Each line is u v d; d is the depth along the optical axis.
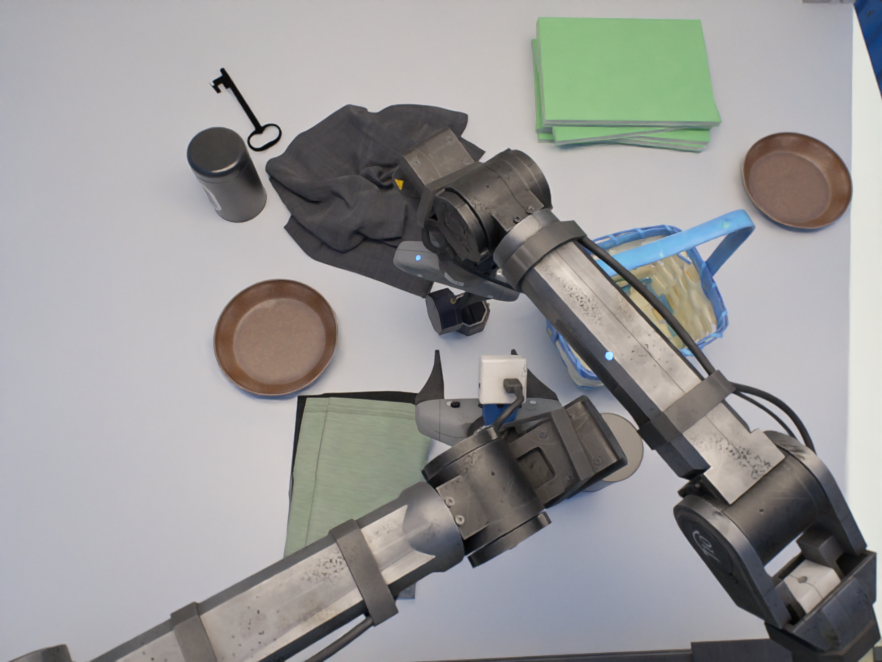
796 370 0.840
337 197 0.869
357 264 0.867
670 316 0.461
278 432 0.796
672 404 0.433
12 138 0.916
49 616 0.724
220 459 0.783
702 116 0.895
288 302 0.845
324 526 0.742
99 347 0.823
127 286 0.851
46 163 0.905
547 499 0.460
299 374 0.815
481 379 0.525
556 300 0.463
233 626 0.354
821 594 0.432
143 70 0.959
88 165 0.906
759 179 0.924
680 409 0.429
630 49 0.928
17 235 0.869
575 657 0.699
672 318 0.460
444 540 0.394
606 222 0.901
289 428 0.798
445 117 0.942
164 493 0.769
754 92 0.978
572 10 1.018
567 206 0.907
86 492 0.767
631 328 0.452
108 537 0.752
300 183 0.865
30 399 0.800
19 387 0.804
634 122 0.896
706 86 0.911
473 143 0.935
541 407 0.592
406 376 0.823
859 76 0.993
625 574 0.755
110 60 0.963
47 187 0.893
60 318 0.834
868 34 1.527
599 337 0.450
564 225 0.478
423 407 0.592
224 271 0.861
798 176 0.928
